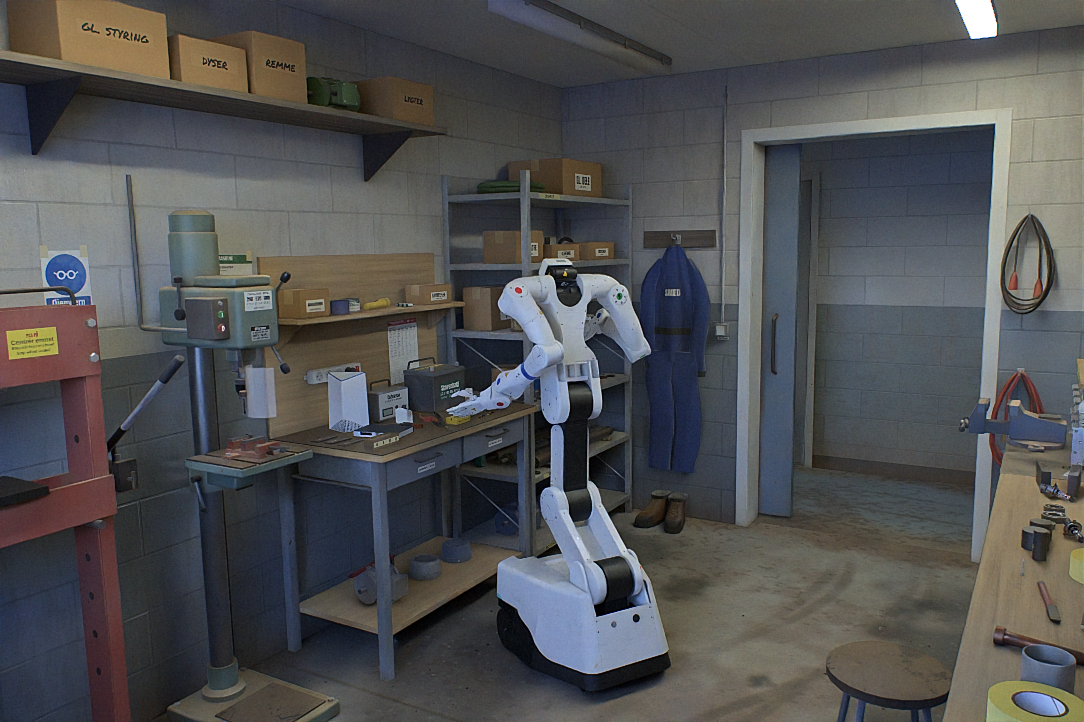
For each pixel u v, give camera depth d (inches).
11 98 98.98
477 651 138.38
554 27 135.46
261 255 131.51
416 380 153.81
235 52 112.02
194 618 124.76
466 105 174.42
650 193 198.65
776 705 120.89
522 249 161.10
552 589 126.49
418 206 163.15
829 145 233.43
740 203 187.82
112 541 100.02
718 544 185.59
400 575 139.97
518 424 156.91
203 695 120.65
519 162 181.49
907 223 226.04
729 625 146.33
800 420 247.22
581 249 187.58
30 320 90.23
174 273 111.69
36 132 100.18
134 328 113.95
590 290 132.69
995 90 161.05
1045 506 92.71
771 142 185.75
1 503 87.33
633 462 209.91
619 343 144.33
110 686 101.35
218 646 120.15
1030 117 158.77
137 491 115.70
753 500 200.07
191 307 106.45
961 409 225.21
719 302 193.62
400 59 156.35
